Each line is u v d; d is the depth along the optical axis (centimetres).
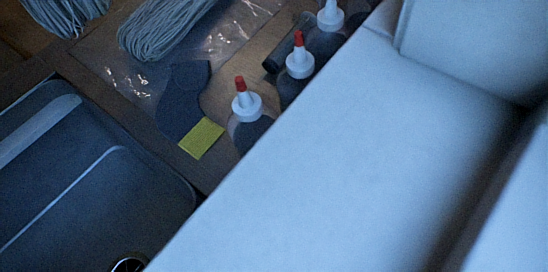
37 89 61.5
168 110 54.1
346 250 20.6
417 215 21.1
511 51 21.3
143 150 55.5
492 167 22.0
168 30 57.7
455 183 21.8
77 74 61.6
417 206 21.4
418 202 21.5
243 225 22.3
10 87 62.2
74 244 70.6
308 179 23.3
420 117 24.5
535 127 19.7
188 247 22.0
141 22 58.8
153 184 75.2
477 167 22.1
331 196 22.5
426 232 20.6
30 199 71.6
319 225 21.6
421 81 26.0
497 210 16.9
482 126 23.5
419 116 24.6
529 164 17.8
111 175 77.8
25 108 61.5
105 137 77.9
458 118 24.1
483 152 22.6
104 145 79.5
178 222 70.0
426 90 25.6
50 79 62.9
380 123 24.7
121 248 68.8
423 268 19.6
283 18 61.7
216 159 48.9
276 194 23.0
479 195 21.2
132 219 71.7
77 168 76.9
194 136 50.9
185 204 71.8
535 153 18.1
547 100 20.7
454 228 20.5
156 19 58.0
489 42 21.8
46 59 64.8
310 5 62.5
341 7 61.1
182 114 53.3
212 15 64.7
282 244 21.3
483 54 22.7
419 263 19.8
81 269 67.8
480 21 21.1
